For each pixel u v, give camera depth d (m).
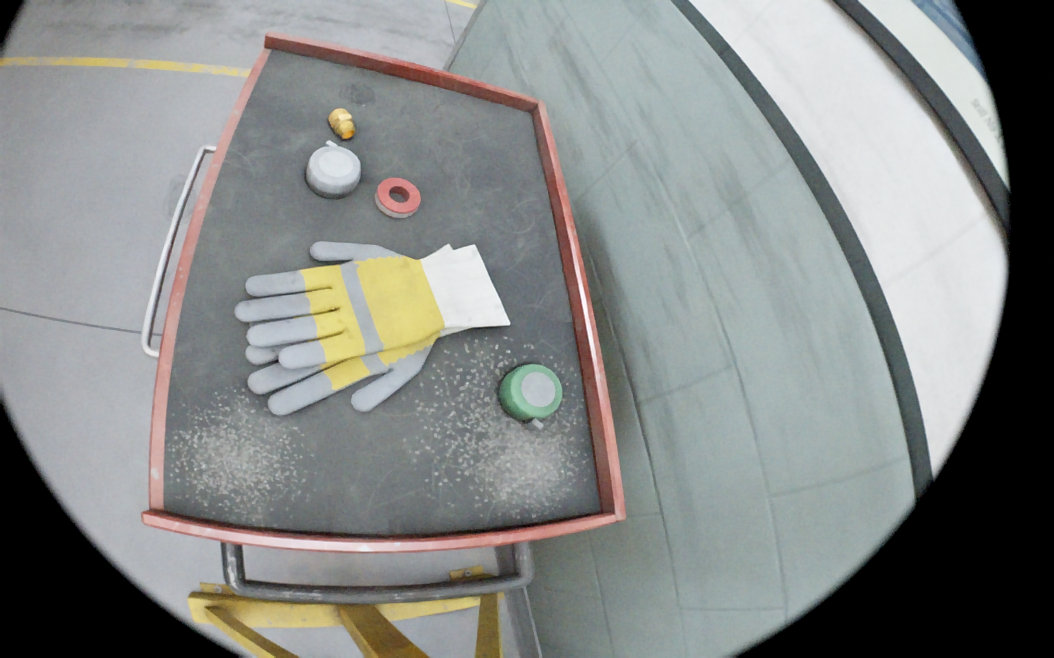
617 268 0.836
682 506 0.595
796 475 0.438
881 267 0.397
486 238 0.573
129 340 0.952
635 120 0.824
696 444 0.607
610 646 0.601
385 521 0.333
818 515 0.382
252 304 0.378
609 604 0.654
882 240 0.400
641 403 0.731
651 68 0.790
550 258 0.599
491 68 1.399
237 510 0.282
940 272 0.320
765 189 0.569
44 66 1.175
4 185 0.896
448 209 0.573
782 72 0.540
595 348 0.514
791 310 0.511
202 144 1.400
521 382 0.443
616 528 0.708
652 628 0.538
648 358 0.736
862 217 0.428
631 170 0.826
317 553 0.867
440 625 0.845
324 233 0.479
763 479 0.482
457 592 0.360
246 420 0.335
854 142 0.440
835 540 0.340
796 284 0.510
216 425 0.318
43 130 1.073
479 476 0.396
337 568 0.861
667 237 0.734
